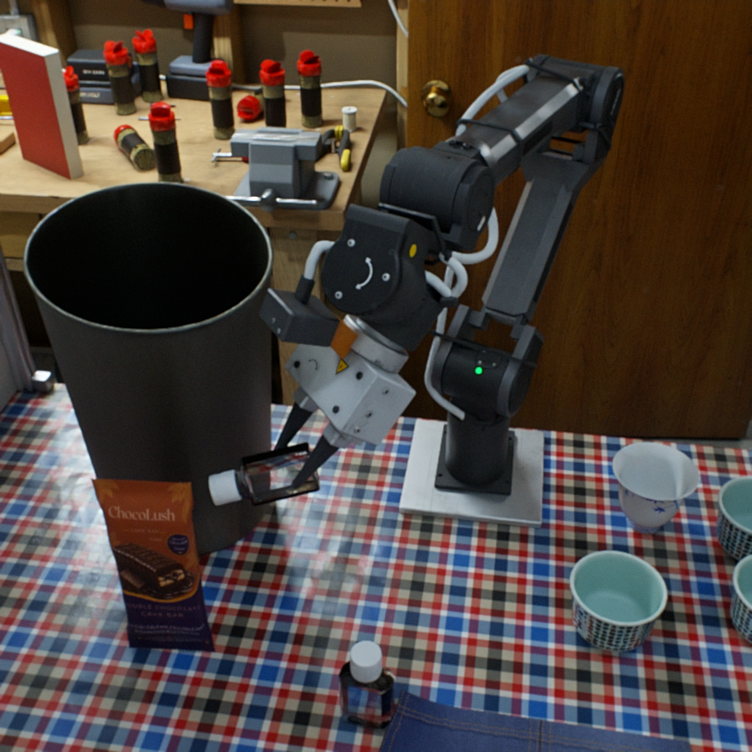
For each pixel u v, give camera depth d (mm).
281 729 758
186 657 815
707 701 777
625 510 915
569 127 846
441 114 1869
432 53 1859
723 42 1831
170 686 791
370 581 883
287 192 1518
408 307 656
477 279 2167
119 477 836
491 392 889
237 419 803
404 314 661
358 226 635
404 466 1011
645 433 2431
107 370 732
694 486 884
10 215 1742
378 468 1009
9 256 1798
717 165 1984
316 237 1685
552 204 909
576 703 776
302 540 925
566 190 910
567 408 2388
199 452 800
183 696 784
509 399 887
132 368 722
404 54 2007
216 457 815
